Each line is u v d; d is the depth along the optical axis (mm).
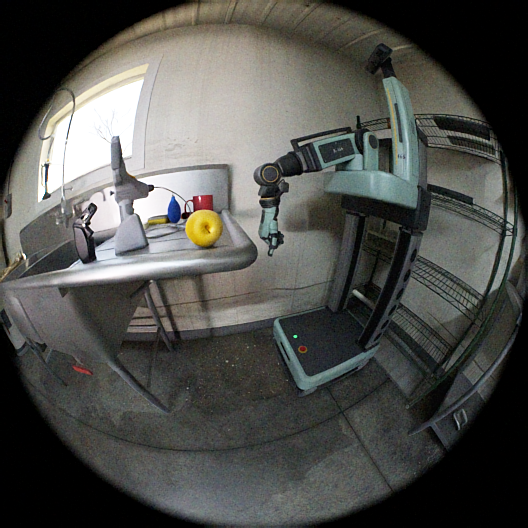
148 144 565
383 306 616
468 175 285
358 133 384
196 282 949
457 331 453
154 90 414
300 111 682
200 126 609
